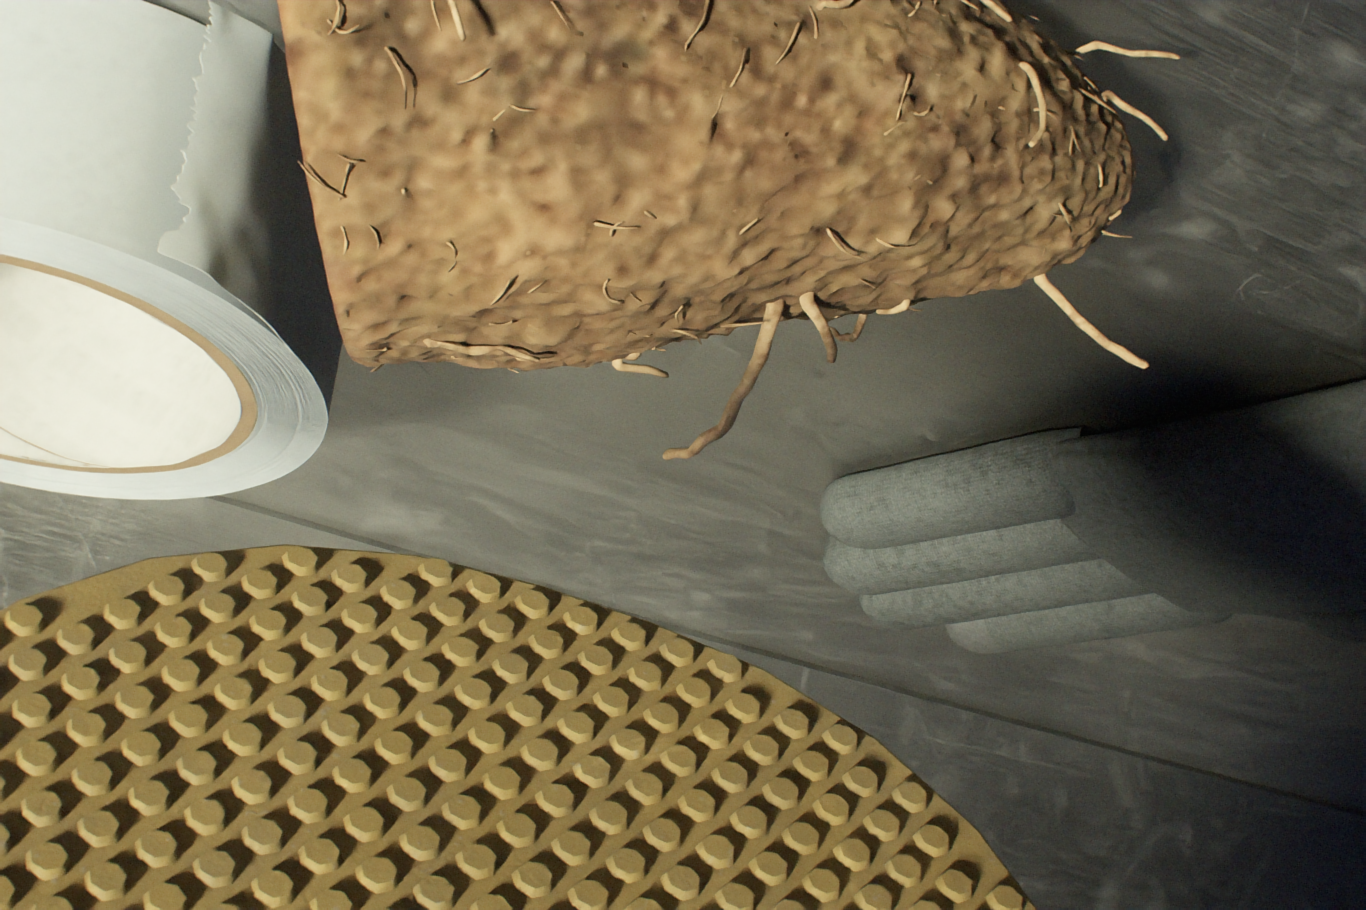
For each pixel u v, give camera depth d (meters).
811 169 0.249
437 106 0.225
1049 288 0.288
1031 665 0.558
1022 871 0.582
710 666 0.168
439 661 0.159
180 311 0.314
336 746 0.148
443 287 0.241
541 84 0.229
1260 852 0.631
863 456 0.445
